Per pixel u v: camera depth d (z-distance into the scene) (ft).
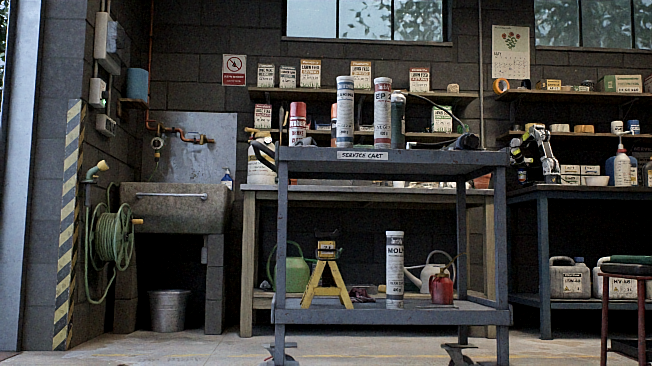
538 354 9.638
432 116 13.143
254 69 13.691
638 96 13.365
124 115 12.159
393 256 6.421
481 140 13.765
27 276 9.395
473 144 6.510
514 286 13.500
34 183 9.563
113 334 11.191
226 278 12.156
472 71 14.011
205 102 13.535
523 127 13.933
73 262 9.524
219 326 11.342
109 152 11.384
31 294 9.369
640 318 6.625
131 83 11.970
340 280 6.438
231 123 13.503
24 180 9.613
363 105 13.756
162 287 13.018
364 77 13.053
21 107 9.741
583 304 11.377
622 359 9.287
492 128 13.886
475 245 13.551
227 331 11.823
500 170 6.408
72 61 9.822
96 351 9.332
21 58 9.831
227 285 12.397
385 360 8.913
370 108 13.759
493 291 11.394
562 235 13.719
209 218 11.520
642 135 13.227
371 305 6.780
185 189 11.531
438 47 14.026
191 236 13.179
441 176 7.926
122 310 11.265
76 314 9.767
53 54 9.815
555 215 13.744
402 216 13.522
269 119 12.987
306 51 13.817
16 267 9.454
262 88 12.815
